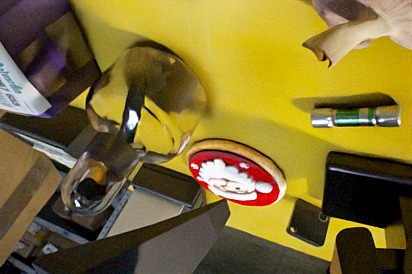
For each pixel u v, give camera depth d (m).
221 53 0.214
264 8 0.176
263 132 0.259
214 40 0.207
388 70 0.174
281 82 0.212
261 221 0.389
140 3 0.207
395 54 0.165
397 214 0.221
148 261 0.125
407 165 0.220
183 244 0.138
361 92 0.193
